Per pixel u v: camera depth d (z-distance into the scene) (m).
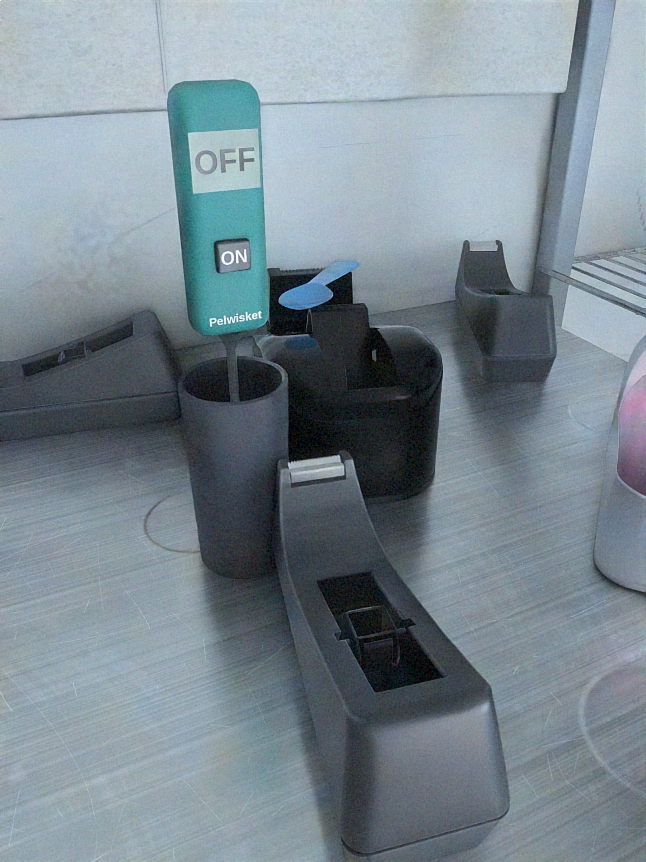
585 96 0.688
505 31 0.603
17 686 0.328
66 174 0.554
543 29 0.617
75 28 0.468
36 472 0.482
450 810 0.239
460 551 0.412
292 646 0.350
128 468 0.487
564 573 0.396
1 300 0.576
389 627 0.293
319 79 0.554
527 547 0.416
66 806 0.277
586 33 0.659
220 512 0.369
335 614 0.333
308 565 0.336
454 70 0.599
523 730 0.308
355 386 0.472
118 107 0.502
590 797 0.281
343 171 0.654
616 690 0.327
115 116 0.550
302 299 0.482
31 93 0.474
